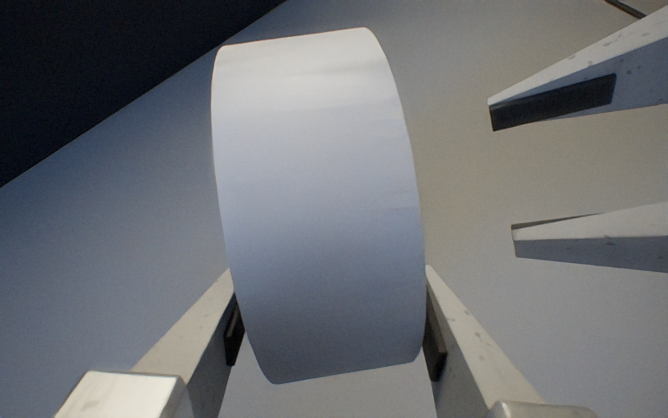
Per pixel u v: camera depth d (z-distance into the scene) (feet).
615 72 0.314
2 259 1.313
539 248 0.286
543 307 1.161
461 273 1.224
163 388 0.178
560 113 0.352
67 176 1.479
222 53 0.300
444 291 0.306
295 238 0.238
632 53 0.297
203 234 1.331
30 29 1.228
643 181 1.367
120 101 1.629
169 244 1.317
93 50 1.416
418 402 1.048
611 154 1.430
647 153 1.426
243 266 0.239
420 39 1.796
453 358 0.249
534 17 1.843
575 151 1.443
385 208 0.239
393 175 0.239
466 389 0.224
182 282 1.246
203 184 1.435
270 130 0.245
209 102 1.646
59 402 1.083
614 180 1.374
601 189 1.357
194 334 0.233
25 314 1.214
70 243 1.334
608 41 0.311
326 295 0.250
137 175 1.468
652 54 0.296
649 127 1.486
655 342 1.100
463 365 0.231
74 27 1.321
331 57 0.276
